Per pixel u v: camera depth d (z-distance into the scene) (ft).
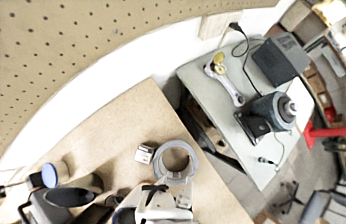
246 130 1.060
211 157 3.466
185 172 0.769
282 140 1.103
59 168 0.641
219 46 1.347
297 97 1.287
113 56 0.613
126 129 0.903
